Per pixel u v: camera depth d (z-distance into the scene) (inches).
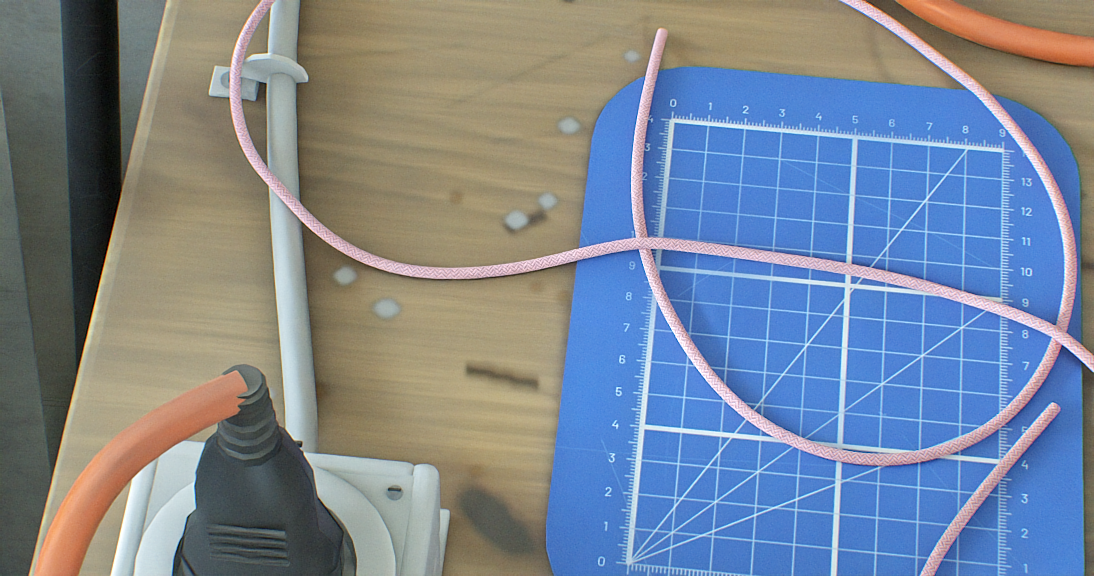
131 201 29.76
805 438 28.11
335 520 24.55
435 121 30.47
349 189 29.91
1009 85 30.94
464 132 30.39
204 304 29.02
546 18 31.35
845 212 29.75
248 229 29.58
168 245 29.44
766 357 28.66
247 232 29.56
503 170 30.11
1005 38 30.94
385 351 28.73
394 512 25.36
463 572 27.26
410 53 31.02
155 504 25.35
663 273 29.24
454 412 28.32
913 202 29.85
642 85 30.69
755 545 27.38
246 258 29.36
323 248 29.46
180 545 24.95
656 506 27.61
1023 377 28.59
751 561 27.28
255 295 29.09
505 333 28.89
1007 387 28.51
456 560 27.33
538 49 31.09
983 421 28.27
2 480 35.81
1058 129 30.59
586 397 28.33
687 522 27.52
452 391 28.46
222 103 30.55
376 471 25.59
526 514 27.65
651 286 29.04
